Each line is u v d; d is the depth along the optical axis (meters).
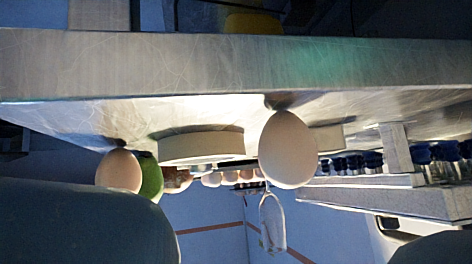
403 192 0.296
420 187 0.278
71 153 3.104
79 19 0.162
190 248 3.144
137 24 0.191
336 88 0.157
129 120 0.170
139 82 0.131
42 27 1.352
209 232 3.233
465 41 0.191
